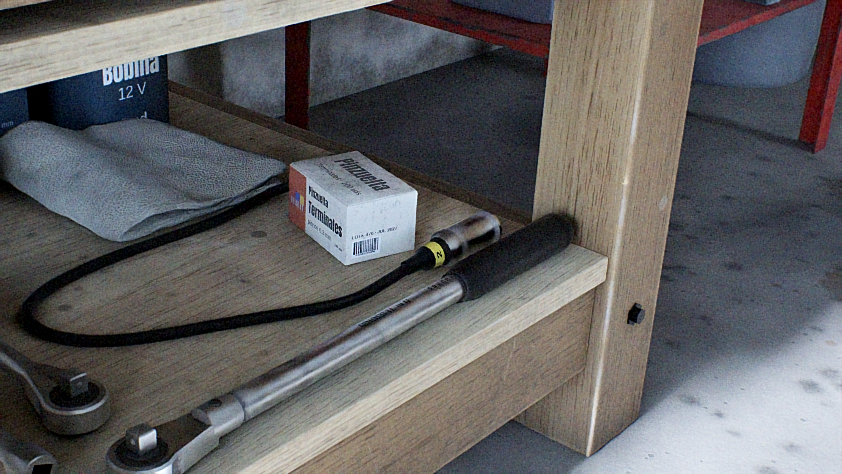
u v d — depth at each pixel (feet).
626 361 2.751
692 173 4.442
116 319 2.189
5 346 1.983
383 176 2.523
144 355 2.081
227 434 1.881
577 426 2.754
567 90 2.492
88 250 2.438
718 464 2.771
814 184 4.408
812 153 4.703
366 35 5.002
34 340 2.107
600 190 2.513
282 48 4.639
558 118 2.528
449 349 2.159
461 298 2.276
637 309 2.680
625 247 2.554
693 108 5.139
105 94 2.933
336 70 4.925
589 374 2.683
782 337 3.339
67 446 1.829
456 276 2.267
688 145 4.715
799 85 5.530
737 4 3.967
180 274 2.364
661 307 3.462
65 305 2.226
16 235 2.483
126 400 1.952
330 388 2.018
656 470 2.737
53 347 2.089
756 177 4.441
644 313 2.695
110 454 1.728
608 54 2.401
